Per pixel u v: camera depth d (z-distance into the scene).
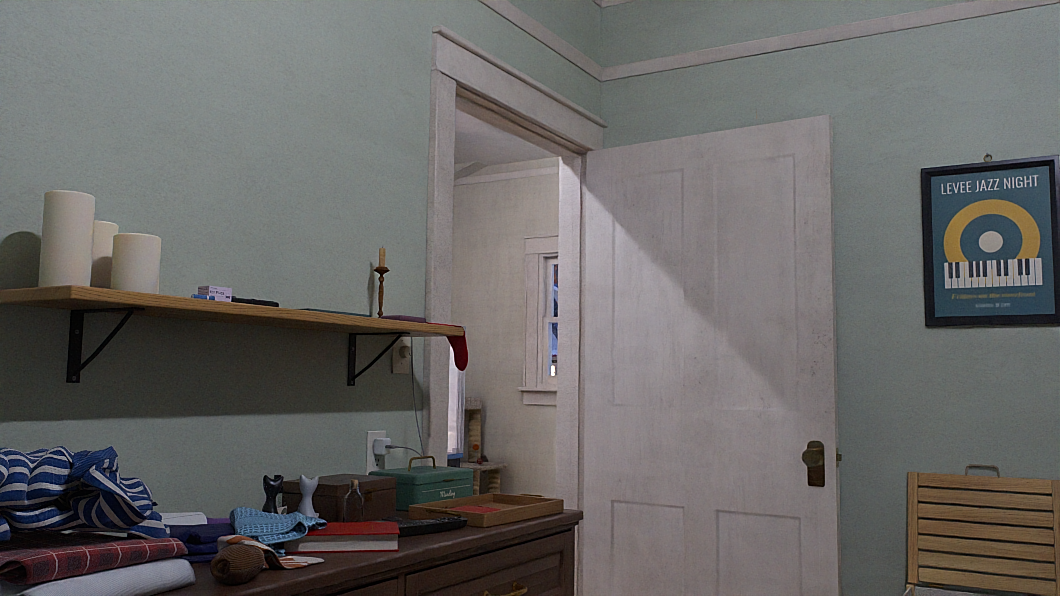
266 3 2.065
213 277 1.906
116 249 1.534
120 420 1.708
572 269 3.442
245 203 1.989
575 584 3.316
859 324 2.995
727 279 3.068
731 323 3.046
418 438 2.483
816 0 3.166
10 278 1.541
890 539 2.888
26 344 1.560
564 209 3.496
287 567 1.460
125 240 1.530
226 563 1.344
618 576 3.198
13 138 1.555
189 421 1.841
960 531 2.749
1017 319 2.753
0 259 1.528
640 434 3.195
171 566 1.311
